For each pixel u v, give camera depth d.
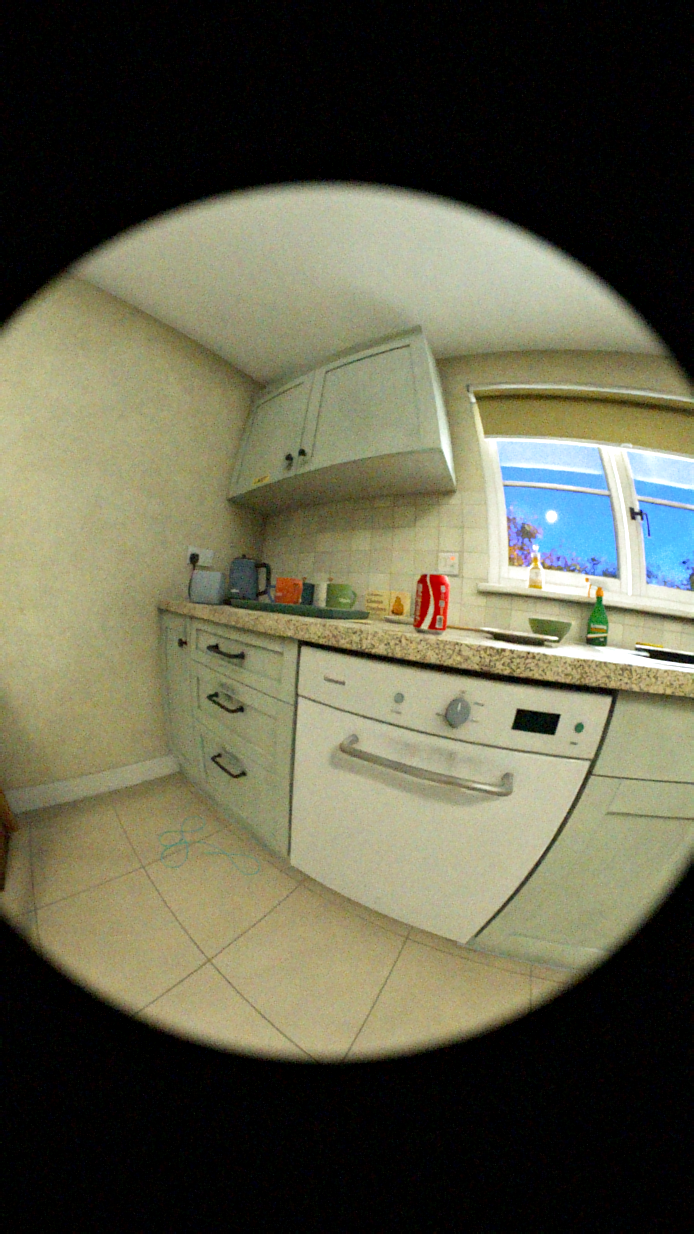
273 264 0.361
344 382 0.811
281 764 0.576
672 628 0.353
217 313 0.579
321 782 0.506
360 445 0.769
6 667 0.421
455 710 0.340
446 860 0.330
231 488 1.190
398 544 1.023
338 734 0.484
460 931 0.264
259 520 1.431
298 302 0.572
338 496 1.133
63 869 0.285
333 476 0.931
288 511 1.372
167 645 0.978
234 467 1.194
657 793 0.122
